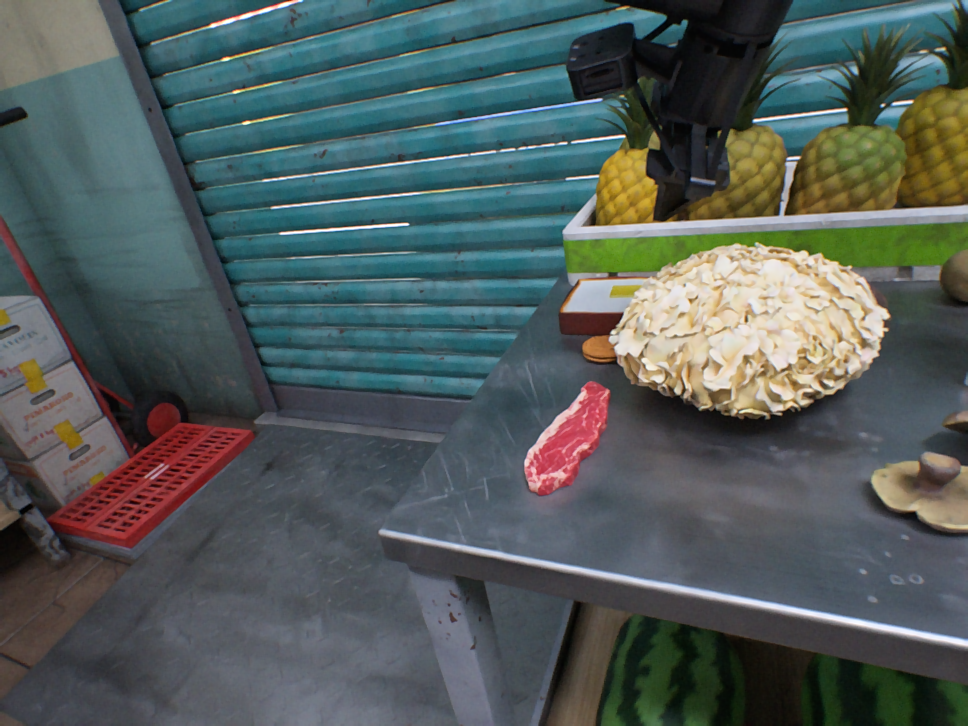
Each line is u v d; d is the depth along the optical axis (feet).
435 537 1.199
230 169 4.974
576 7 3.383
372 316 5.207
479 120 3.968
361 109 4.232
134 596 4.459
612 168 2.280
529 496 1.268
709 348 1.255
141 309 6.774
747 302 1.259
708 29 1.141
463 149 4.094
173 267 6.174
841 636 0.900
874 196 1.981
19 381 5.313
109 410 6.165
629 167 2.238
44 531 4.926
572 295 2.094
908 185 2.326
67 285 6.998
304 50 4.159
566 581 1.085
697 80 1.223
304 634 3.858
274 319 5.723
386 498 4.828
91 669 3.966
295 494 5.105
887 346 1.583
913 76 2.963
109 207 6.081
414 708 3.298
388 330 5.267
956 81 2.143
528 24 3.537
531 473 1.288
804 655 2.527
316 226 4.943
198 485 5.588
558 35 3.487
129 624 4.234
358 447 5.502
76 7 4.939
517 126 3.858
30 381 5.404
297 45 4.178
